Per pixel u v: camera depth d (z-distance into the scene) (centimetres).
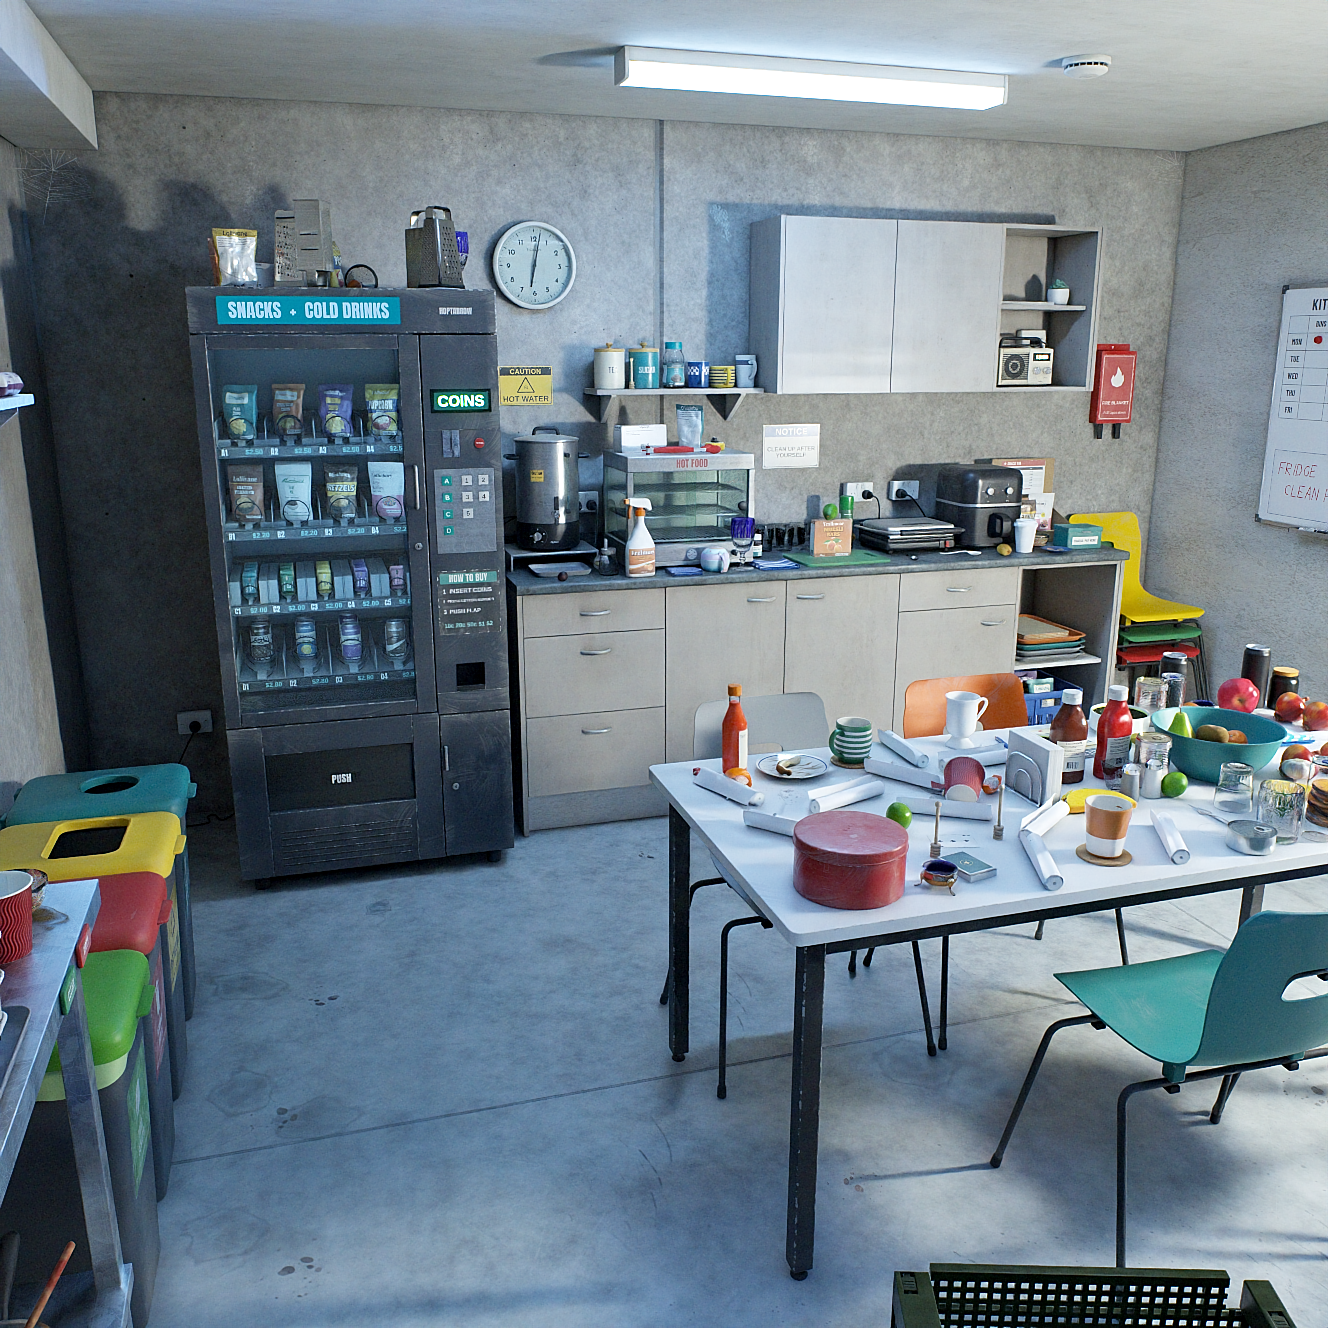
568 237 426.9
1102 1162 248.3
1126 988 232.0
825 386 437.4
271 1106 267.3
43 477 379.0
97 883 173.7
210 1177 244.0
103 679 417.2
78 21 294.0
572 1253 223.6
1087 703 485.3
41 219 377.7
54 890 170.7
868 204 456.3
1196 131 444.2
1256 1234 227.4
